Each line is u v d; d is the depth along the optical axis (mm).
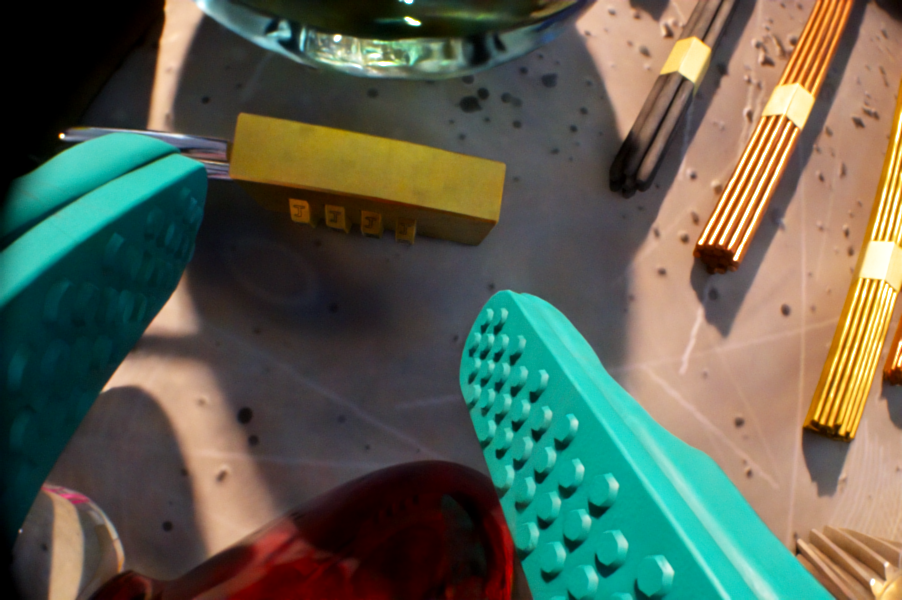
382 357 122
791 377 154
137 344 107
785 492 153
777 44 159
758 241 153
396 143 92
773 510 151
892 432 167
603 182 139
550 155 135
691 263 146
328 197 94
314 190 90
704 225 147
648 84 144
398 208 96
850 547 139
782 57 160
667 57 146
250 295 114
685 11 149
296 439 116
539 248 133
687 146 147
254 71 115
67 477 101
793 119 141
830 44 150
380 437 121
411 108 125
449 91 128
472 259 128
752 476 149
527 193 133
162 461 107
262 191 94
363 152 91
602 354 137
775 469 152
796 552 153
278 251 116
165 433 108
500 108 132
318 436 117
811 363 157
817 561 140
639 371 140
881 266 151
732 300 149
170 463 108
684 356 144
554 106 136
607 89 140
